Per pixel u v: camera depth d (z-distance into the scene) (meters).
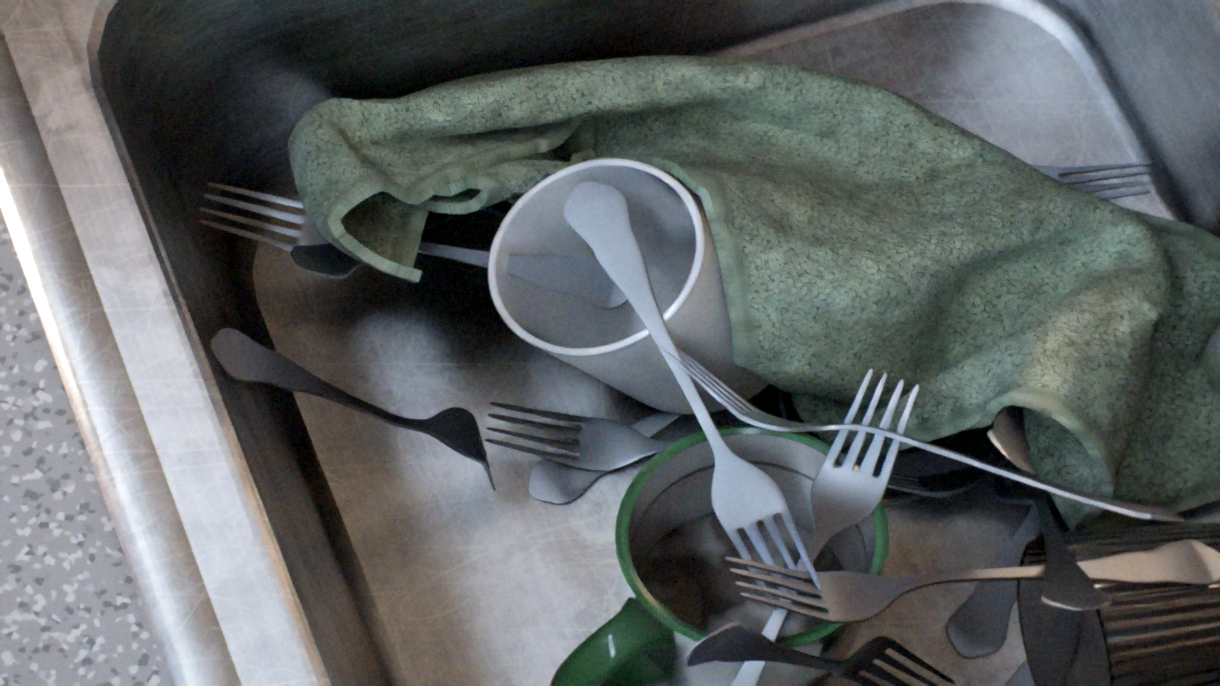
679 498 0.849
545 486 0.894
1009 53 0.965
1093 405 0.808
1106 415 0.811
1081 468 0.842
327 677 0.698
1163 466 0.878
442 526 0.891
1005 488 0.874
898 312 0.844
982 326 0.873
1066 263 0.872
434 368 0.916
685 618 0.870
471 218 0.940
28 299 0.745
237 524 0.713
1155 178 0.940
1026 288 0.871
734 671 0.803
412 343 0.920
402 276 0.815
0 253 0.752
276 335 0.922
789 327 0.830
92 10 0.782
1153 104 0.926
